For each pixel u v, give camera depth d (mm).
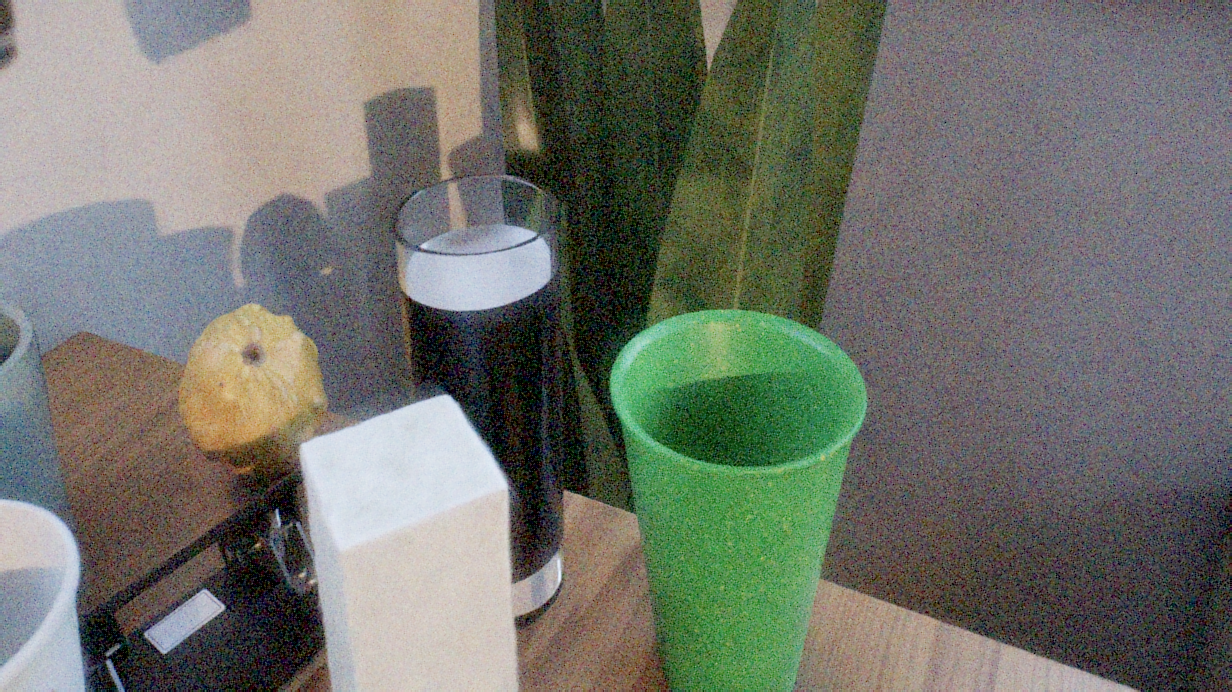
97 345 600
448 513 303
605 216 768
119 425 536
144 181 689
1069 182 933
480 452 323
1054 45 902
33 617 313
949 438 1068
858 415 334
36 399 400
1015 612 1099
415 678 316
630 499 710
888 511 1128
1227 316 912
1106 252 939
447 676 322
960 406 1050
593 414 740
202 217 738
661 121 703
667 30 671
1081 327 971
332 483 313
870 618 415
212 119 733
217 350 454
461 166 1032
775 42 509
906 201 1005
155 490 493
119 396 558
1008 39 917
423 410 342
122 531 471
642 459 337
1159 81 875
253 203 780
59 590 303
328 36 829
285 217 814
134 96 672
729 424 395
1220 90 858
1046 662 396
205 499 487
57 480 416
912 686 388
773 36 505
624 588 431
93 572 451
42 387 407
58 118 626
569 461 945
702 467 316
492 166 1086
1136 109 890
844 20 809
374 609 301
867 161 1010
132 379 570
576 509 471
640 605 423
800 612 356
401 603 305
